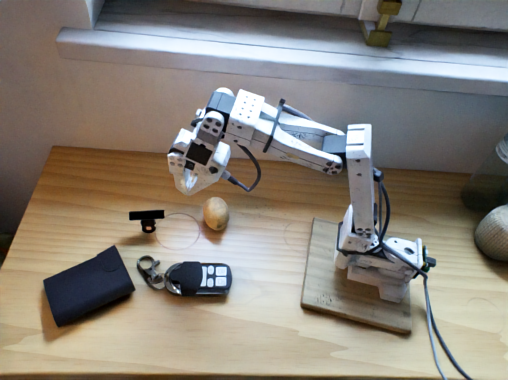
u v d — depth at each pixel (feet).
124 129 2.300
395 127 2.325
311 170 2.486
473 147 2.463
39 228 2.027
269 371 1.729
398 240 1.877
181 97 2.133
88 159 2.337
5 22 1.810
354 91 2.125
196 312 1.850
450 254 2.214
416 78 1.934
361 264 1.942
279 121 1.459
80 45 1.771
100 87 2.078
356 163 1.397
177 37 1.873
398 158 2.525
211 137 1.435
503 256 2.156
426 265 1.810
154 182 2.288
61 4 1.749
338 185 2.434
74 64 1.974
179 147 1.582
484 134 2.381
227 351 1.760
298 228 2.204
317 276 1.986
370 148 1.433
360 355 1.817
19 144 2.377
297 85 2.087
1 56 1.936
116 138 2.353
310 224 2.230
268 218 2.222
